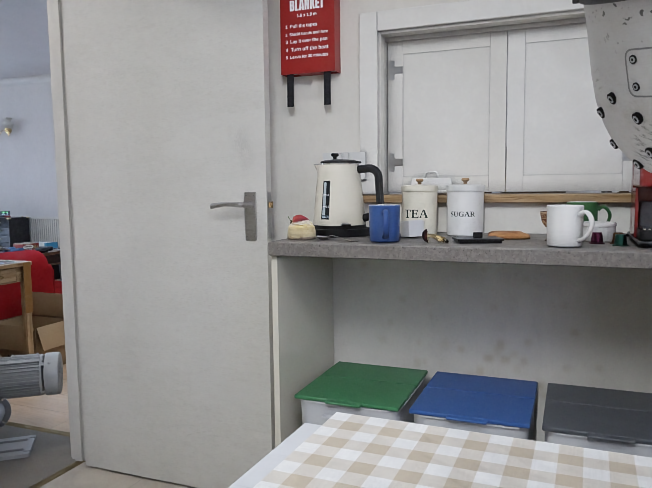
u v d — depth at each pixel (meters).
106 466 2.284
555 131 1.829
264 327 1.979
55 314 3.784
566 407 1.573
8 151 7.615
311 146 2.045
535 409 1.854
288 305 1.722
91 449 2.304
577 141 1.809
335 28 1.931
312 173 2.053
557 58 1.808
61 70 2.229
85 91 2.158
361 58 1.939
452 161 1.949
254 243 1.964
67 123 2.255
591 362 1.783
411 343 1.980
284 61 1.996
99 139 2.155
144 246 2.126
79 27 2.142
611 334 1.756
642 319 1.722
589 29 0.267
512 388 1.724
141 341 2.169
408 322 1.977
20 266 3.314
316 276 1.906
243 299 1.998
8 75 7.251
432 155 1.971
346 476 0.743
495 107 1.883
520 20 1.780
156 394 2.166
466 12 1.808
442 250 1.460
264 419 2.011
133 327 2.176
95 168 2.173
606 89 0.265
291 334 1.746
